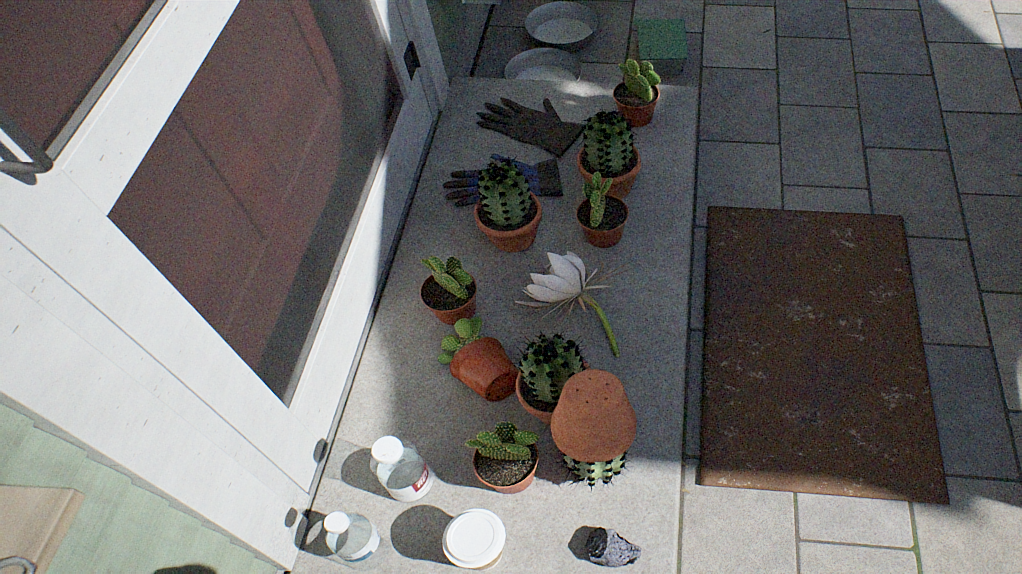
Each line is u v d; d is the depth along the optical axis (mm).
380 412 1609
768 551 1592
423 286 1688
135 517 1027
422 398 1626
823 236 2048
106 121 914
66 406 868
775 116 2320
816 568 1572
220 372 1177
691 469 1692
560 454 1551
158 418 1022
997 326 1892
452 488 1514
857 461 1692
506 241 1778
